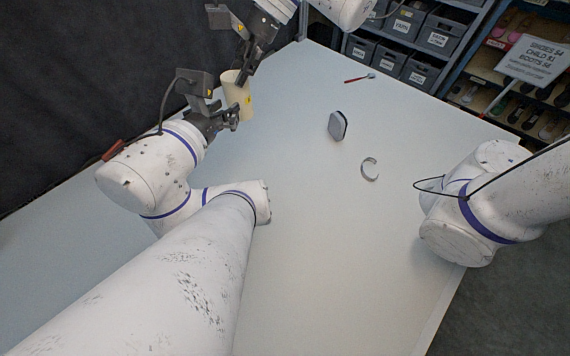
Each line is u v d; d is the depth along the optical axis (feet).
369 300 2.235
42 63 2.266
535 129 5.841
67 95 2.557
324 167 3.052
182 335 0.283
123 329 0.251
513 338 4.481
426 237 1.989
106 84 2.726
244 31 1.655
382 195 2.828
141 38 2.730
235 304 0.461
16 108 2.321
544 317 4.657
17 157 2.542
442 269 2.376
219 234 0.615
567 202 1.154
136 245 2.536
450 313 4.709
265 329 2.120
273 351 2.035
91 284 2.334
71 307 0.297
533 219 1.337
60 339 0.230
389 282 2.317
